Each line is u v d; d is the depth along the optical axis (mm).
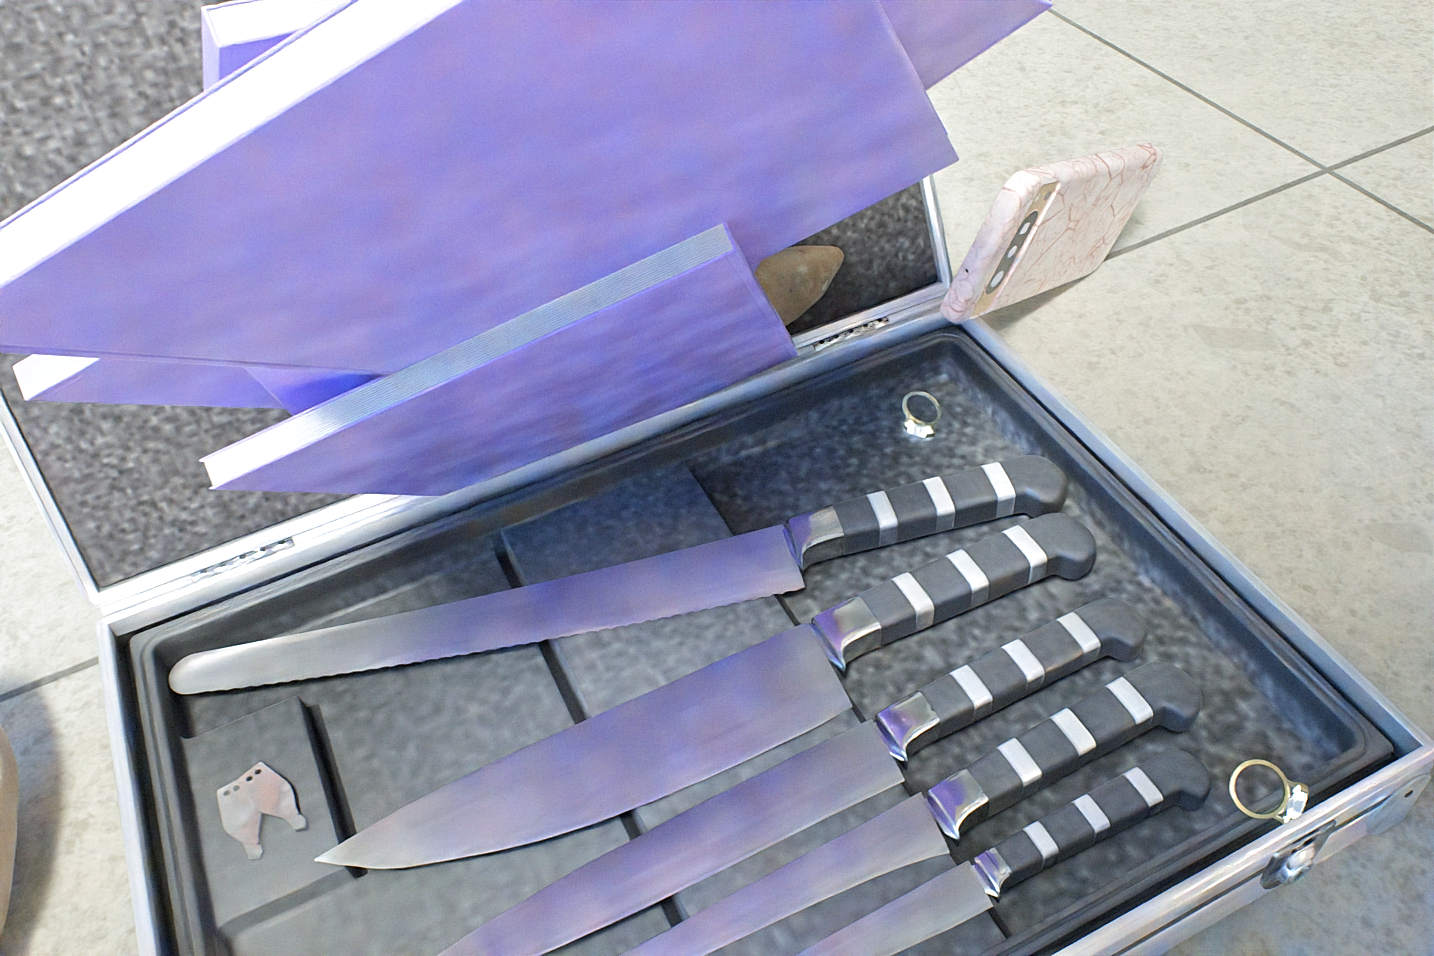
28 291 207
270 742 477
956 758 466
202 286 235
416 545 533
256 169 198
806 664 485
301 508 523
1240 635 478
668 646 499
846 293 597
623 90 227
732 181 306
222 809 455
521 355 352
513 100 212
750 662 487
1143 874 406
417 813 448
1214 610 488
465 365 347
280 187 208
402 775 475
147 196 192
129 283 220
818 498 567
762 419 583
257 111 187
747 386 578
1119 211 653
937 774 462
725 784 452
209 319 253
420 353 341
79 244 198
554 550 540
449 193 240
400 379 349
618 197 283
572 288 340
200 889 428
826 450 589
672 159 273
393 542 533
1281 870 412
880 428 598
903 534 534
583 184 266
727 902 418
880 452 586
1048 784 447
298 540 521
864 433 596
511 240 282
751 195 324
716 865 428
